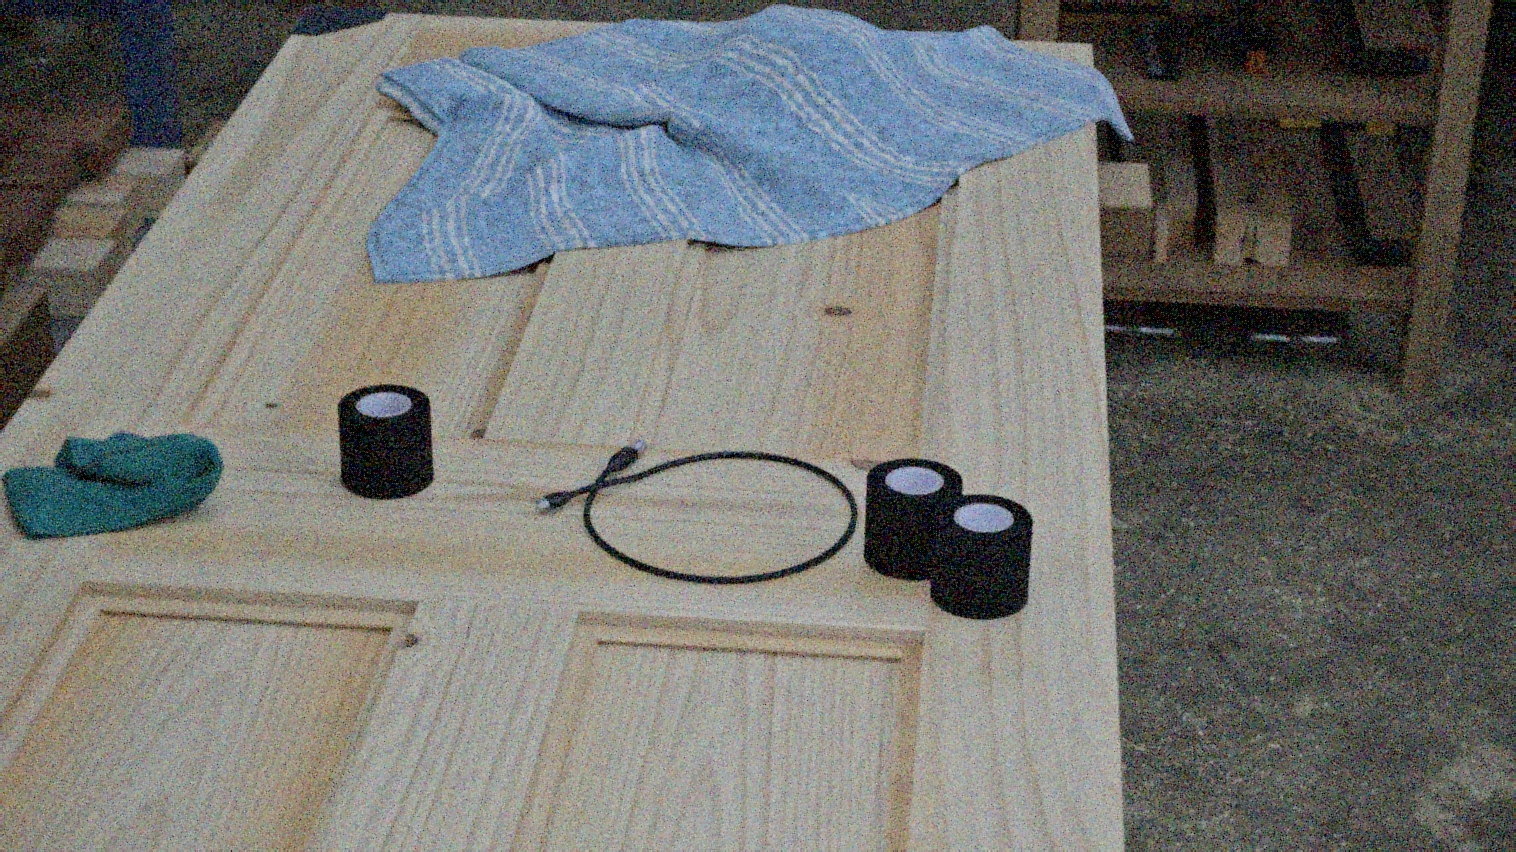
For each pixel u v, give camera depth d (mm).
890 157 2234
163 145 4047
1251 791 2845
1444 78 3458
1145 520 3348
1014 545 1566
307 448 1757
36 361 2421
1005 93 2328
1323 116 3505
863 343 1942
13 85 4607
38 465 1731
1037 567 1636
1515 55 4843
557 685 1518
